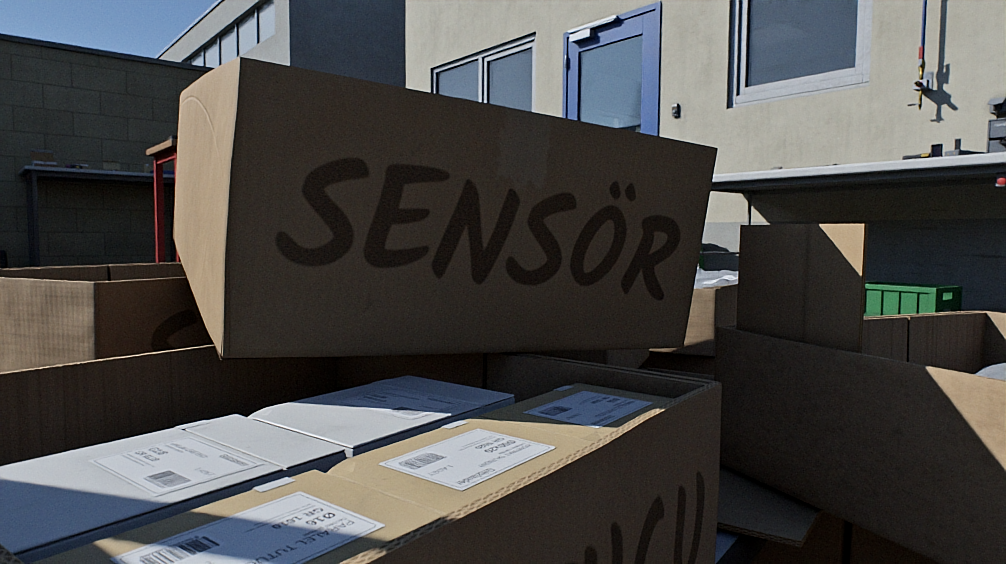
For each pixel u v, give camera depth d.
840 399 0.520
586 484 0.276
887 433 0.485
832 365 0.525
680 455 0.366
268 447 0.311
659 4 4.747
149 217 5.878
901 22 3.552
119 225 5.732
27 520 0.230
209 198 0.455
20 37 5.209
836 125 3.833
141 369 0.491
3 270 0.745
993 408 0.419
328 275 0.420
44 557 0.214
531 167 0.476
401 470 0.287
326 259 0.418
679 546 0.368
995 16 3.231
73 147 5.488
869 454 0.498
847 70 3.823
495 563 0.228
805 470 0.553
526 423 0.361
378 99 0.413
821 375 0.535
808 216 3.977
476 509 0.218
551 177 0.486
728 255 4.401
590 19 5.280
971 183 3.251
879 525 0.493
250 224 0.392
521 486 0.238
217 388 0.538
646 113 4.884
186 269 0.617
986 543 0.425
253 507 0.247
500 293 0.485
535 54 5.837
